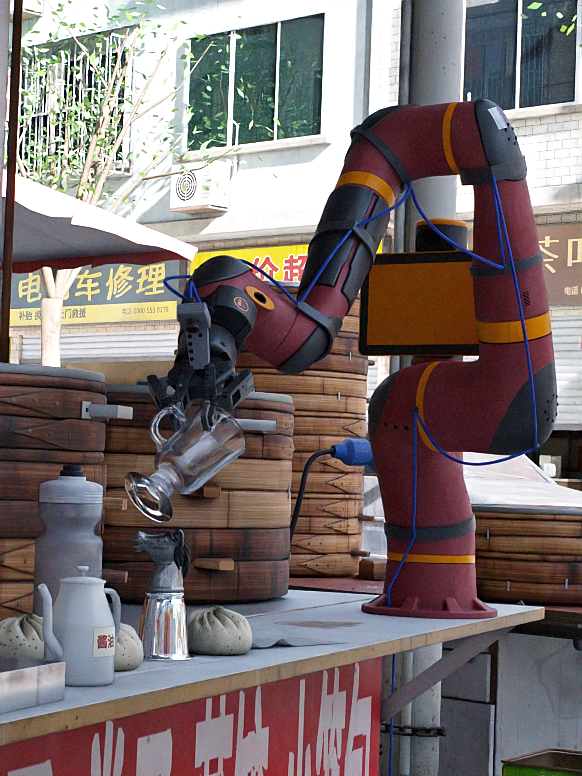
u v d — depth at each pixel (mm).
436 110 2743
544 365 2772
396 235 3951
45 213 8421
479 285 2761
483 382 2790
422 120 2742
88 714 1740
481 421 2796
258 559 3022
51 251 9720
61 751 2279
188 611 2829
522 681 4500
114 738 2404
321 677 3060
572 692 4641
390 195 2735
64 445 2423
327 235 2661
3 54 4784
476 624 2860
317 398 5192
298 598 3189
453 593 2925
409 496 2936
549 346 2778
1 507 2352
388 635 2565
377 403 2911
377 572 5160
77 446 2448
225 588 2967
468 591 2945
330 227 2661
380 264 3038
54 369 2418
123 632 2014
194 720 2622
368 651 2425
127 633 2024
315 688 3037
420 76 3960
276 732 2892
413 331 2998
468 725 4464
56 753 2268
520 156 2736
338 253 2636
